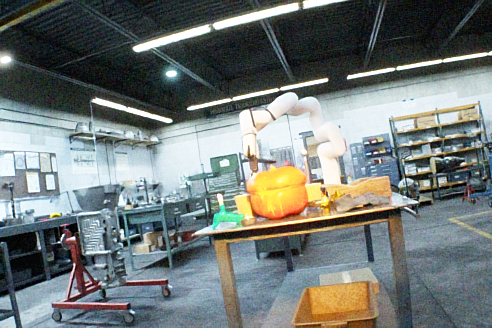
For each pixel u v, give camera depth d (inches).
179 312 114.89
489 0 262.24
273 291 123.84
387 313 67.48
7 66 230.97
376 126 370.94
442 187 351.22
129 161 379.56
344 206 53.39
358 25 298.49
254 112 70.55
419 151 351.44
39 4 140.69
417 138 359.60
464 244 131.37
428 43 358.32
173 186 426.22
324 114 385.22
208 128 417.52
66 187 277.15
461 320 71.23
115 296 143.77
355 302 72.92
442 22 286.61
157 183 412.32
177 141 426.77
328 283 87.34
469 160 344.56
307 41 325.93
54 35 226.59
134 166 387.90
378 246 161.85
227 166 408.31
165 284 135.14
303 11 261.35
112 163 347.84
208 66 355.85
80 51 262.10
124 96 320.37
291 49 341.65
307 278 104.26
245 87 408.15
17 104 237.39
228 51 325.49
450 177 336.02
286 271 148.47
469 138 345.16
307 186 61.18
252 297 120.75
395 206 46.87
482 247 121.06
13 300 65.03
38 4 140.86
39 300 146.17
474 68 344.90
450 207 225.32
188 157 422.57
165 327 102.14
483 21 310.79
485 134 324.92
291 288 97.24
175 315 112.27
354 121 376.94
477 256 112.50
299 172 55.17
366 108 374.10
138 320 110.82
